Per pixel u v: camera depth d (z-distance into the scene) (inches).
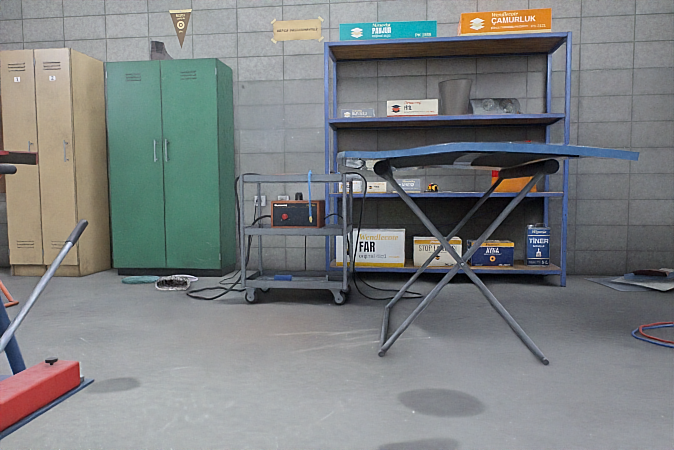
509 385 70.53
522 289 138.01
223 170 160.47
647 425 58.39
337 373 75.51
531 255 147.42
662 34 152.52
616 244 158.30
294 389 69.53
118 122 159.10
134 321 106.34
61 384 66.30
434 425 58.68
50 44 176.75
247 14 167.53
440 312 112.67
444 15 159.88
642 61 153.72
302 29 165.56
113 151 159.97
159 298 129.01
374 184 151.37
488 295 79.55
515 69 158.38
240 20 167.96
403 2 161.14
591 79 155.86
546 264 147.09
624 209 157.29
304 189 169.25
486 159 98.66
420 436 56.09
